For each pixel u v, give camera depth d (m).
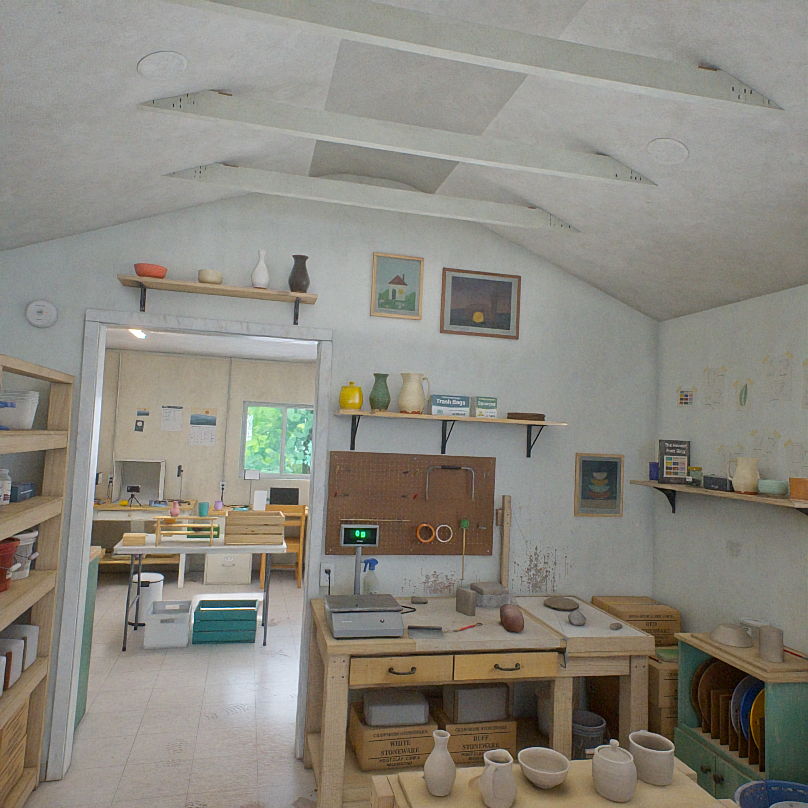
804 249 2.620
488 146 2.445
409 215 3.489
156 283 3.035
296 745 3.259
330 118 2.307
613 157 2.562
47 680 2.936
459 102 2.628
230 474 7.361
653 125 2.306
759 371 3.062
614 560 3.694
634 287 3.530
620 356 3.756
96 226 3.079
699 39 1.906
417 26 1.750
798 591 2.794
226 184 2.810
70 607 3.016
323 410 3.325
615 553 3.698
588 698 3.622
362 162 3.267
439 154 2.405
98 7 1.672
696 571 3.398
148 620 4.710
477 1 2.049
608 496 3.690
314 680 3.165
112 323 3.113
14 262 3.031
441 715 3.021
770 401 2.988
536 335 3.637
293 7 1.673
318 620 2.899
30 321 3.005
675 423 3.622
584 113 2.394
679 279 3.248
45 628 2.929
